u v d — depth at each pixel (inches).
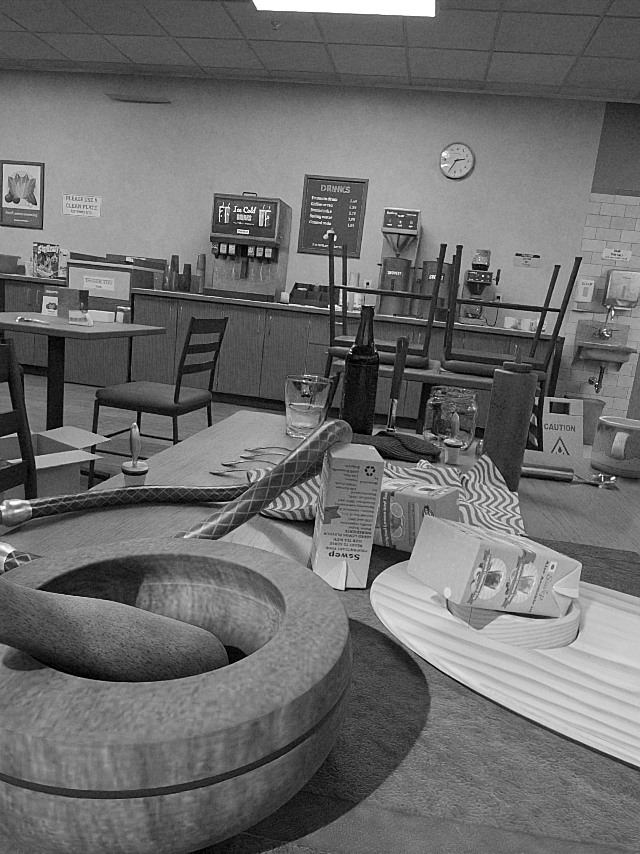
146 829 7.82
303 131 216.27
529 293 213.07
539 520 28.11
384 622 15.99
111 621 9.71
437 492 20.42
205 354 207.37
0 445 95.97
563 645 15.54
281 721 8.58
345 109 212.60
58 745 7.62
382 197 215.72
